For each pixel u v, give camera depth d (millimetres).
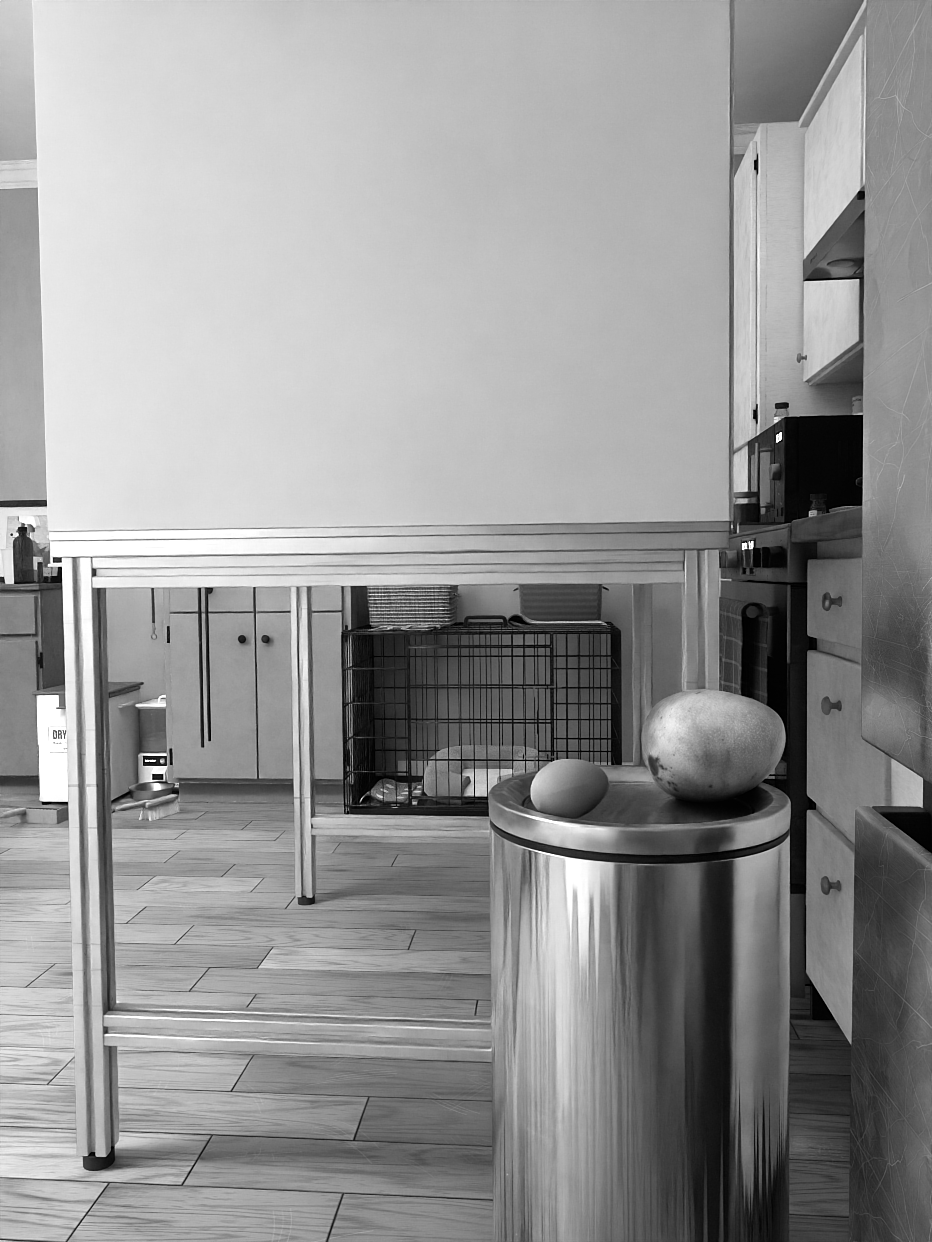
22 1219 1345
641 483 1311
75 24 1365
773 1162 971
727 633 2045
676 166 1289
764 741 1045
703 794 1056
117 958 2250
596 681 4003
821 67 3387
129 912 2554
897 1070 643
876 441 682
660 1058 918
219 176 1353
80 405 1388
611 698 3947
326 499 1357
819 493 2630
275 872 2880
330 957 2242
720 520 1302
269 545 1374
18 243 4143
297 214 1344
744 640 2100
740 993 933
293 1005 1996
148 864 2973
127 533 1394
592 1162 936
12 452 4184
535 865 959
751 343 3181
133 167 1365
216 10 1344
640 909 913
